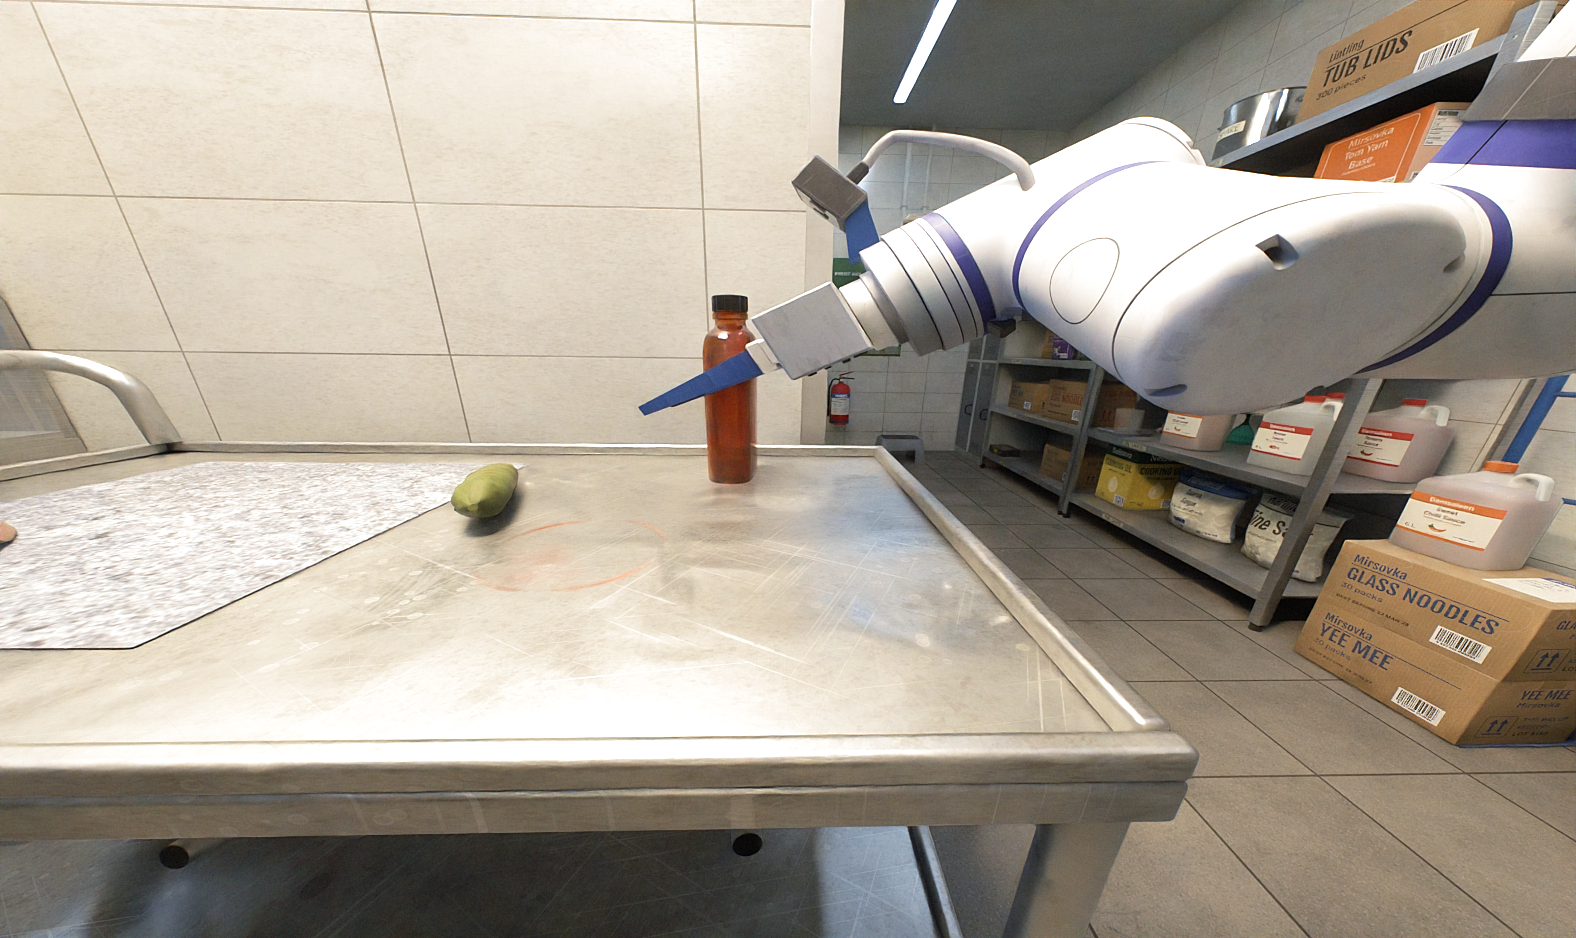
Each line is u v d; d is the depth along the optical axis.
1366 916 0.755
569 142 0.527
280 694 0.185
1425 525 1.188
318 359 0.603
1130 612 1.628
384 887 0.372
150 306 0.576
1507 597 1.004
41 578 0.270
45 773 0.137
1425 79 1.129
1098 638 1.478
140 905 0.358
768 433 0.654
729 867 0.390
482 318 0.591
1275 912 0.759
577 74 0.505
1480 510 1.095
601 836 0.413
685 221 0.558
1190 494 1.955
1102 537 2.283
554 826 0.150
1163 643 1.457
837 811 0.151
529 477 0.492
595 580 0.278
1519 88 0.184
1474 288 0.186
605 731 0.169
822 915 0.358
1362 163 1.317
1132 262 0.191
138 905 0.358
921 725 0.174
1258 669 1.343
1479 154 0.195
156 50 0.489
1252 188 0.176
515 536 0.340
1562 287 0.189
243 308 0.579
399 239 0.557
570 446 0.590
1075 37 2.362
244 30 0.485
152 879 0.375
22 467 0.466
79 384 0.607
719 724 0.173
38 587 0.260
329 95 0.506
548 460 0.565
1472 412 1.395
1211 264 0.164
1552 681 1.019
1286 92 1.609
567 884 0.376
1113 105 2.918
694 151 0.533
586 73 0.505
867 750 0.147
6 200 0.533
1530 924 0.747
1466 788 0.981
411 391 0.620
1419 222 0.149
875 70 2.665
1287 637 1.496
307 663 0.203
